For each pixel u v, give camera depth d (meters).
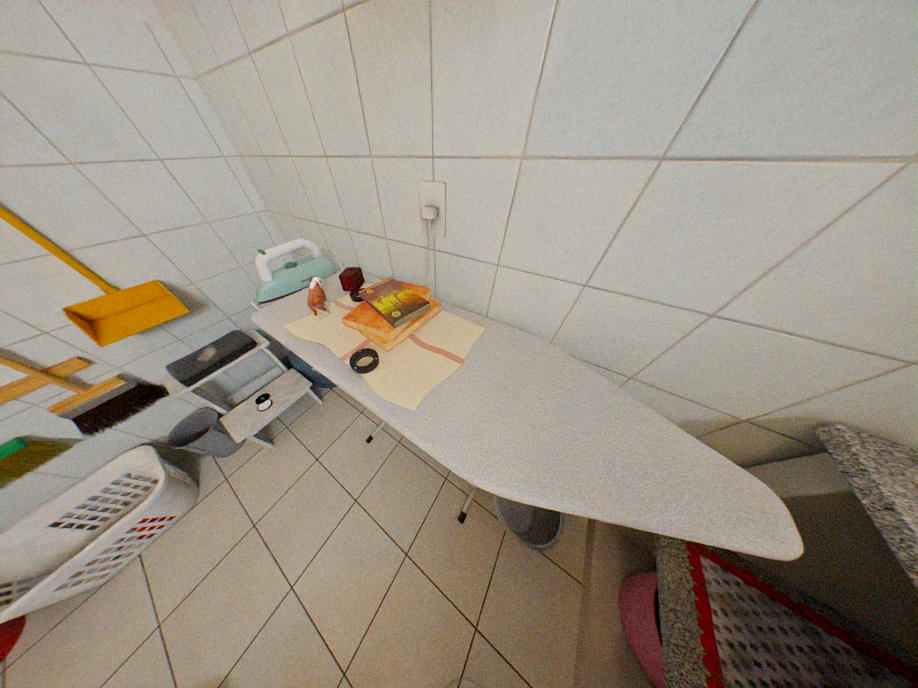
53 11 0.507
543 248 0.422
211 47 0.579
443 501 0.951
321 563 0.817
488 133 0.359
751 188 0.253
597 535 0.817
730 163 0.251
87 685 0.640
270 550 0.847
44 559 0.772
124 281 0.740
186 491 0.925
